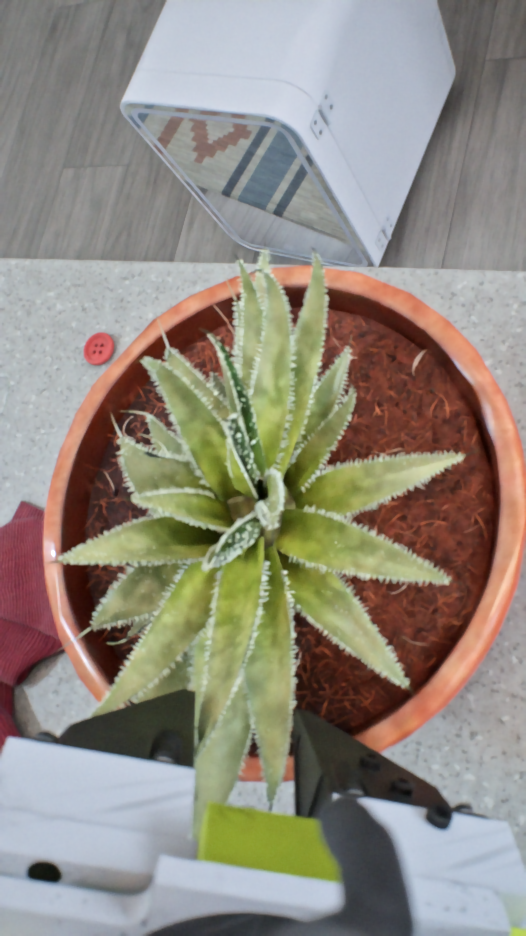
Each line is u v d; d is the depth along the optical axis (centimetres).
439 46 135.6
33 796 15.8
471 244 139.5
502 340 38.3
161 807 16.3
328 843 8.1
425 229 144.0
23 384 50.4
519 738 33.6
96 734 18.8
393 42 121.4
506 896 16.3
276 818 15.2
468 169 143.4
